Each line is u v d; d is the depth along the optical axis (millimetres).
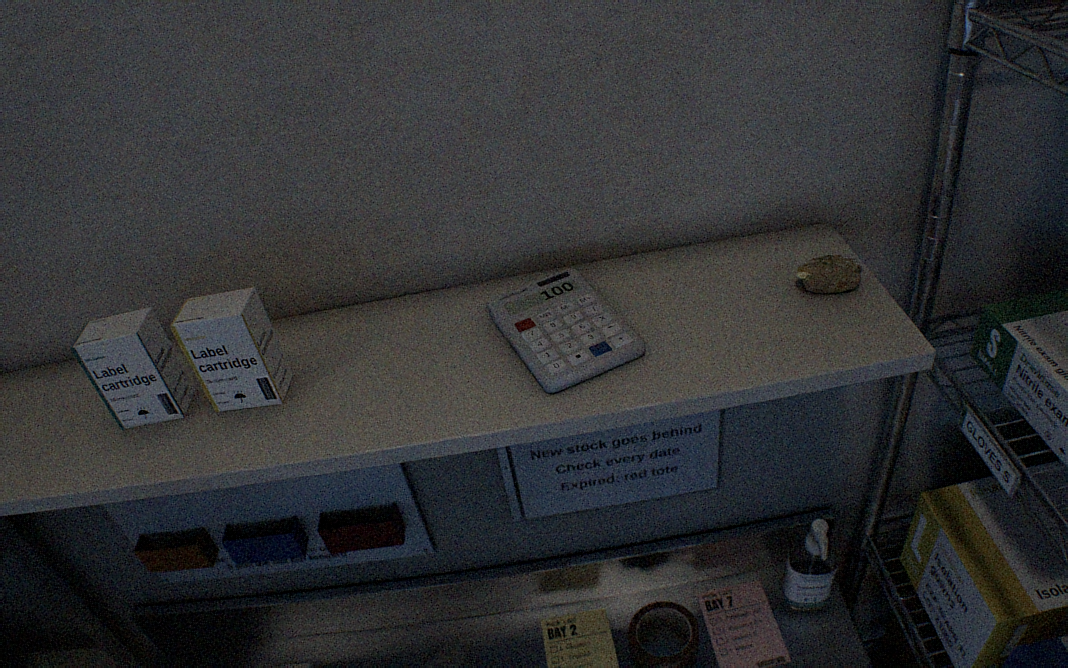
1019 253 787
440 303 751
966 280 807
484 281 771
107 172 671
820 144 697
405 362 680
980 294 821
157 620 1101
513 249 754
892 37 631
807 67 648
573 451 932
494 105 660
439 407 620
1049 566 741
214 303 623
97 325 635
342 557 1033
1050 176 726
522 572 1055
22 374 798
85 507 964
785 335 614
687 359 612
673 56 639
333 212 716
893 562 1155
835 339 597
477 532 1026
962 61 589
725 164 707
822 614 1005
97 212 696
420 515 985
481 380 639
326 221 722
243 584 1083
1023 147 704
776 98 666
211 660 1119
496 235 743
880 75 654
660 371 606
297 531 968
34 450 671
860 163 711
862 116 679
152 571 990
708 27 624
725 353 609
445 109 660
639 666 989
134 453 640
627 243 756
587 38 627
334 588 1087
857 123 684
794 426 935
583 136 683
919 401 924
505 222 734
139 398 651
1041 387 609
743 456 963
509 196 717
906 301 821
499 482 964
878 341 585
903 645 1007
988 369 694
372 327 738
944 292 816
